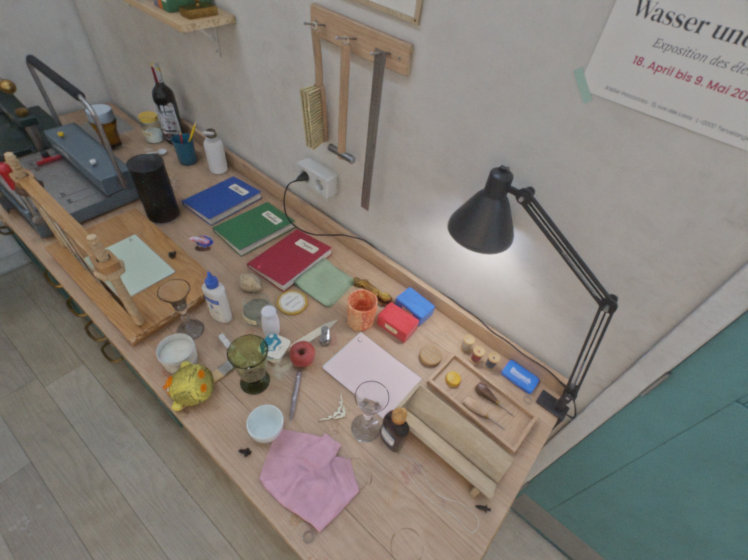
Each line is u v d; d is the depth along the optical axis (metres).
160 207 1.284
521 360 1.103
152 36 1.520
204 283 1.038
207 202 1.394
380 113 1.012
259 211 1.400
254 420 0.915
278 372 1.032
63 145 1.352
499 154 0.863
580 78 0.690
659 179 0.695
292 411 0.958
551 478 1.374
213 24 1.131
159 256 1.186
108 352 1.934
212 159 1.492
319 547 0.796
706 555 1.098
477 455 0.922
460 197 0.990
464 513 0.866
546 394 1.069
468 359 1.123
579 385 0.954
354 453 0.922
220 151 1.484
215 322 1.109
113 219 1.264
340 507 0.836
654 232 0.745
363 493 0.869
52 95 1.915
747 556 1.009
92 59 1.958
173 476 1.618
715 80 0.582
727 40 0.553
